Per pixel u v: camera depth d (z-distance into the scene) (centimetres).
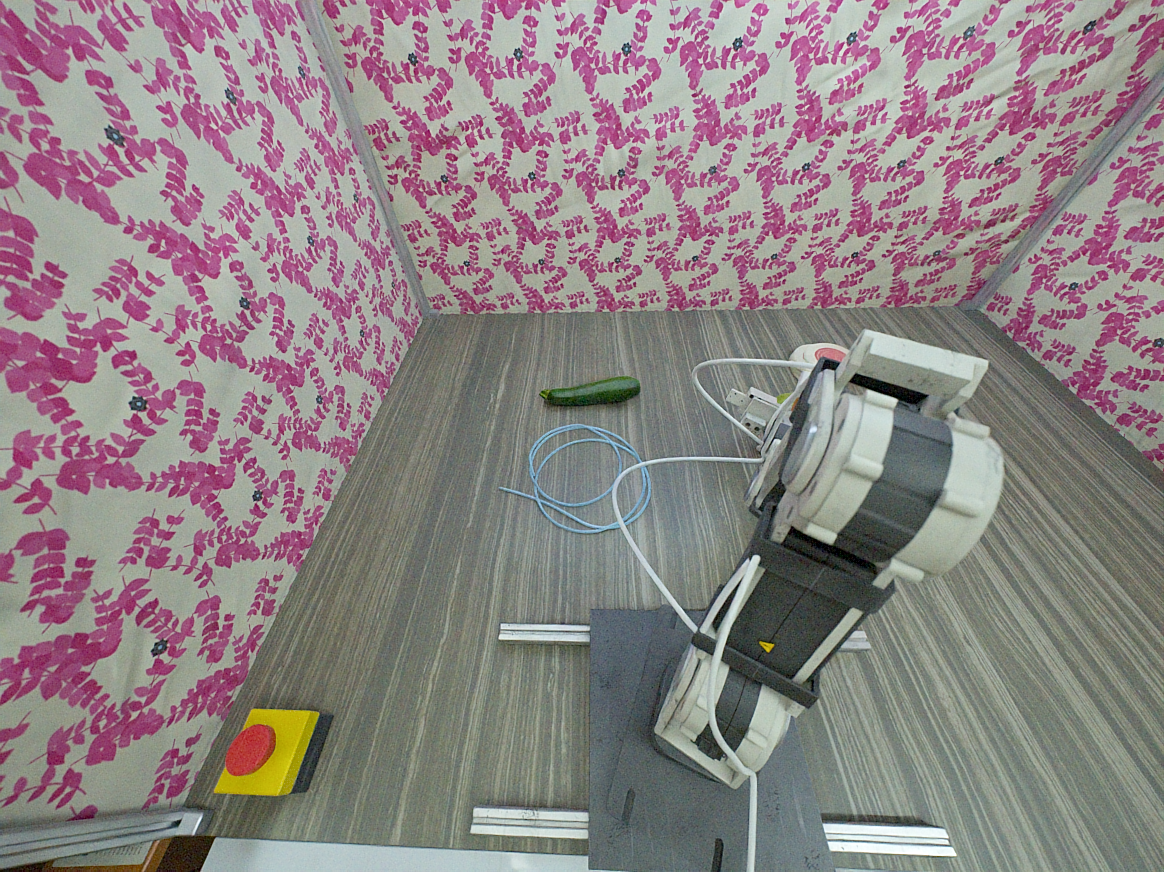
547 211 82.3
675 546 59.0
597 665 47.0
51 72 32.1
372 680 49.1
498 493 66.2
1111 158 70.5
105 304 35.6
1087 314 74.0
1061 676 46.7
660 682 43.0
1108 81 64.4
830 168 74.9
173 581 41.3
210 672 45.2
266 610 52.9
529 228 85.1
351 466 71.1
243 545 49.5
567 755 43.7
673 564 57.2
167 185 40.8
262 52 52.5
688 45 62.6
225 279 47.2
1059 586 53.3
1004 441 69.3
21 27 30.5
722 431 73.2
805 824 37.7
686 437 72.6
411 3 59.9
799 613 26.1
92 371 34.7
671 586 55.2
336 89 66.5
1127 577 53.7
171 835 39.2
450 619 53.4
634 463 69.2
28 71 30.8
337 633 52.8
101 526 35.3
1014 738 43.2
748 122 69.9
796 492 22.3
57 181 32.5
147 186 39.0
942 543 17.5
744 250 87.4
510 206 81.7
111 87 36.1
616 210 81.7
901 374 23.7
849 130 70.3
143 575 38.6
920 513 17.6
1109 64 62.8
